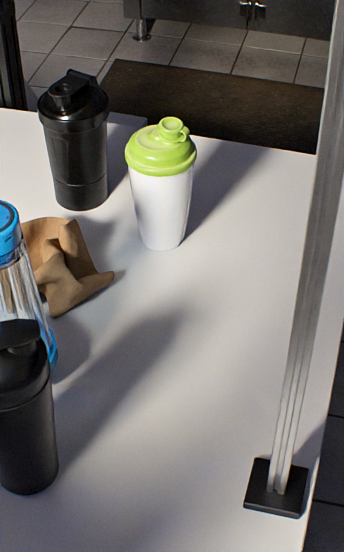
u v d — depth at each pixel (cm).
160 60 285.3
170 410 93.8
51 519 83.9
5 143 130.8
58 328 102.7
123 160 127.2
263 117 259.3
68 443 90.6
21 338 72.2
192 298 106.3
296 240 114.1
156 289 107.5
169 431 91.8
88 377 97.2
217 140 130.9
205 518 84.0
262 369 98.0
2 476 83.6
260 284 108.0
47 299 104.1
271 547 81.5
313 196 56.8
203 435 91.3
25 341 72.0
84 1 319.8
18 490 84.8
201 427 92.1
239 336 101.7
